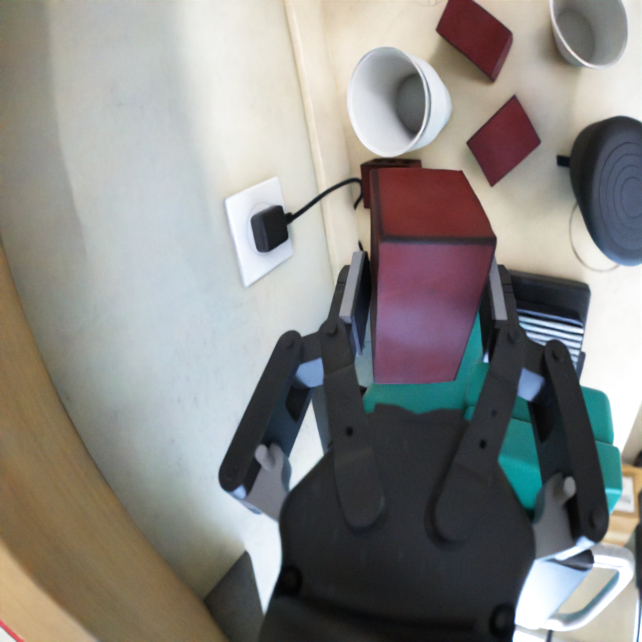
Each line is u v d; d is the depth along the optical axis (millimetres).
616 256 137
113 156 197
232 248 314
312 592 65
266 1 288
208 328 301
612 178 122
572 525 52
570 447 60
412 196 117
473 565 57
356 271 134
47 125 143
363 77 233
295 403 127
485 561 56
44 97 134
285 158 357
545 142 235
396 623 53
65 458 127
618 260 137
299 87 357
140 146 216
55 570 55
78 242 185
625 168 110
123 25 172
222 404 325
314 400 304
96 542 108
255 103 307
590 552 95
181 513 287
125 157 206
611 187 124
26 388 105
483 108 272
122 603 92
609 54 113
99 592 77
